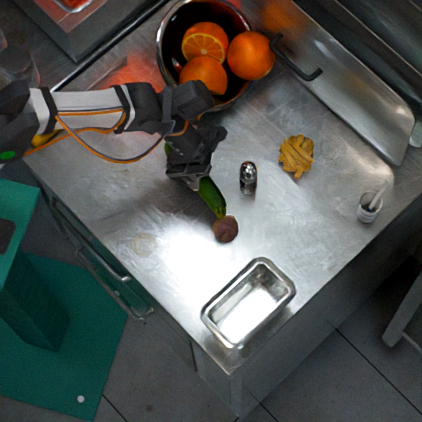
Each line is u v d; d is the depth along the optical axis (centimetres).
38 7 203.0
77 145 206.2
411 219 219.6
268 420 273.5
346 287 221.6
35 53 213.7
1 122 163.8
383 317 283.2
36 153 205.7
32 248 291.3
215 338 192.0
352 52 192.2
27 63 201.6
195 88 175.1
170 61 207.6
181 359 279.6
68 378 276.8
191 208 201.2
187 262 197.3
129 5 210.4
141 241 198.9
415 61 188.1
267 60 201.1
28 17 216.8
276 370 236.9
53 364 278.2
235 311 193.6
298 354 246.4
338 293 219.0
